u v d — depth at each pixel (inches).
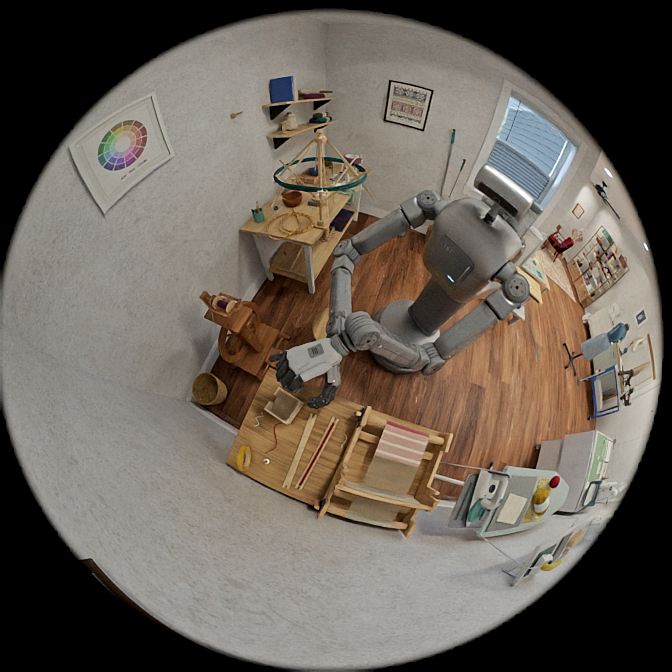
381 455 27.19
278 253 74.95
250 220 51.31
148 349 35.99
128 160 11.81
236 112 23.31
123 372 29.47
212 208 38.12
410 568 12.78
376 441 30.02
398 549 17.93
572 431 50.00
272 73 18.18
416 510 23.74
